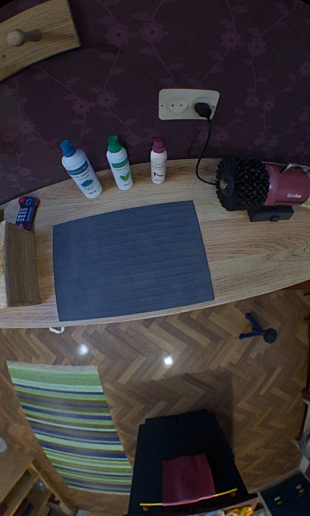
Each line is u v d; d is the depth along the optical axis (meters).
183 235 0.389
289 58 0.102
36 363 1.154
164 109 0.267
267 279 0.378
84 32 0.079
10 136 0.221
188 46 0.125
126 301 0.366
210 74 0.181
